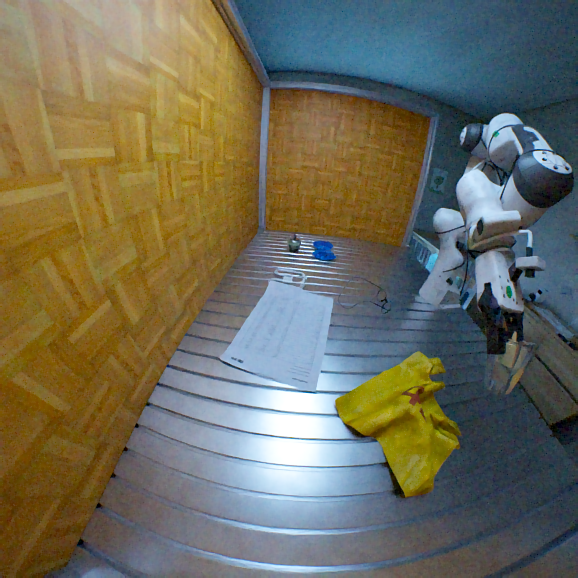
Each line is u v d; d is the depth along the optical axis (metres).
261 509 0.179
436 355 0.465
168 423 0.274
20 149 0.063
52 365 0.119
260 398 0.355
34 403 0.089
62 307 0.140
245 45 0.368
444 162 1.440
